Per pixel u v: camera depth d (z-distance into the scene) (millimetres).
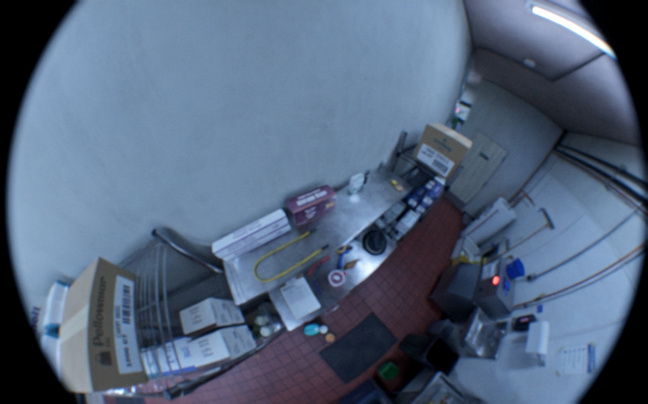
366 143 618
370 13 164
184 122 168
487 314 573
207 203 325
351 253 1143
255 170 377
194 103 160
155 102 95
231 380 568
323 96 339
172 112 135
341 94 364
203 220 343
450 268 1485
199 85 143
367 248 1169
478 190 2102
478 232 1697
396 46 290
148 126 108
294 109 323
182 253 299
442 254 1943
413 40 281
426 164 740
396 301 1502
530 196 789
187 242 333
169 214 243
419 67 420
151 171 158
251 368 779
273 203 513
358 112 457
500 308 447
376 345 1099
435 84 595
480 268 1006
